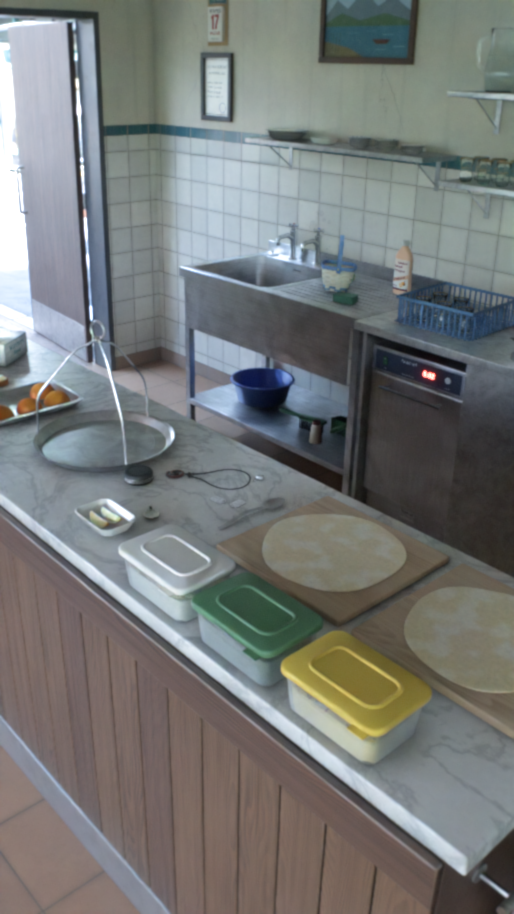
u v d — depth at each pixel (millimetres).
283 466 2046
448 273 3678
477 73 3300
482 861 1167
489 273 3521
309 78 3960
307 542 1688
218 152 4593
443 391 3159
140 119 4869
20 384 2525
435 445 3262
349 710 1154
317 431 3876
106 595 1596
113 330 5245
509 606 1496
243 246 4654
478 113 3348
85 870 2032
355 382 3461
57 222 5295
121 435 2186
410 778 1152
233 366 5020
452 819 1088
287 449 4314
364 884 1196
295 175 4207
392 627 1441
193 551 1523
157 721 1565
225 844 1497
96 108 4667
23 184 5592
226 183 4615
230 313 3926
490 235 3466
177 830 1639
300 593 1529
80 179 4958
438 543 1729
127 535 1734
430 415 3240
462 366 3125
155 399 4914
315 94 3960
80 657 1763
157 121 4921
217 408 4278
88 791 1963
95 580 1629
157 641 1472
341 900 1255
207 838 1546
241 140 4430
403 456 3406
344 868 1224
